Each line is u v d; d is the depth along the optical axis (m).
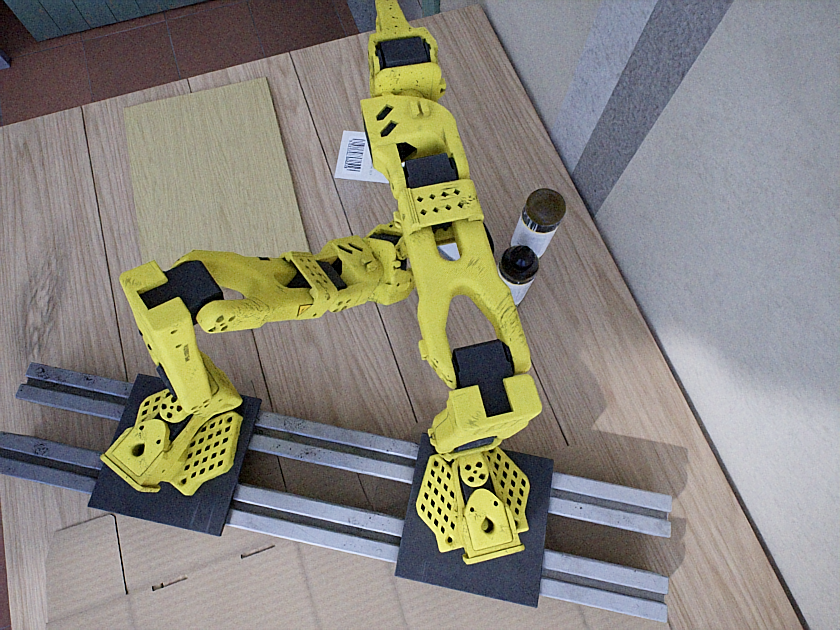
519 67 0.766
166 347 0.335
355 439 0.542
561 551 0.546
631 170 0.583
